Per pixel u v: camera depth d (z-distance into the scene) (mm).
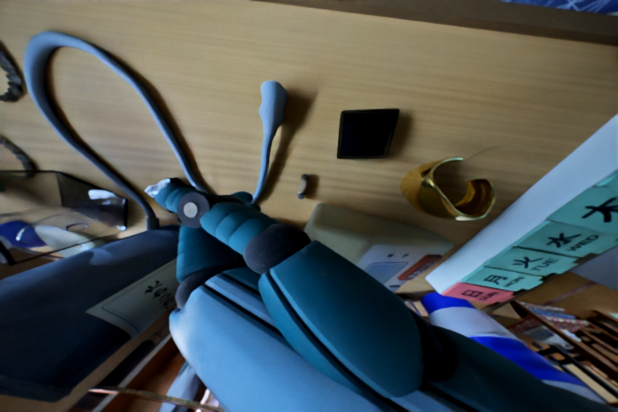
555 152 102
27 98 116
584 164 94
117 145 130
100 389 65
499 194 120
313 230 81
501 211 128
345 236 80
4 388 61
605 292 1099
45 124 126
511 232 118
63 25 92
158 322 799
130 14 86
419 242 99
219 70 96
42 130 129
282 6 79
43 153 141
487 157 107
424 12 73
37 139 134
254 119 109
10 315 70
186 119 113
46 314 76
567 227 102
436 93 92
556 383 100
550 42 77
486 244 131
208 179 139
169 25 87
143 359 75
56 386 72
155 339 85
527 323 1145
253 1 79
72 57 100
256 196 136
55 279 88
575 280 1066
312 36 84
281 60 90
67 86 109
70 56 100
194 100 106
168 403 63
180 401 65
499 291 143
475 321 148
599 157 90
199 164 132
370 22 79
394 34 81
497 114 94
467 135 101
